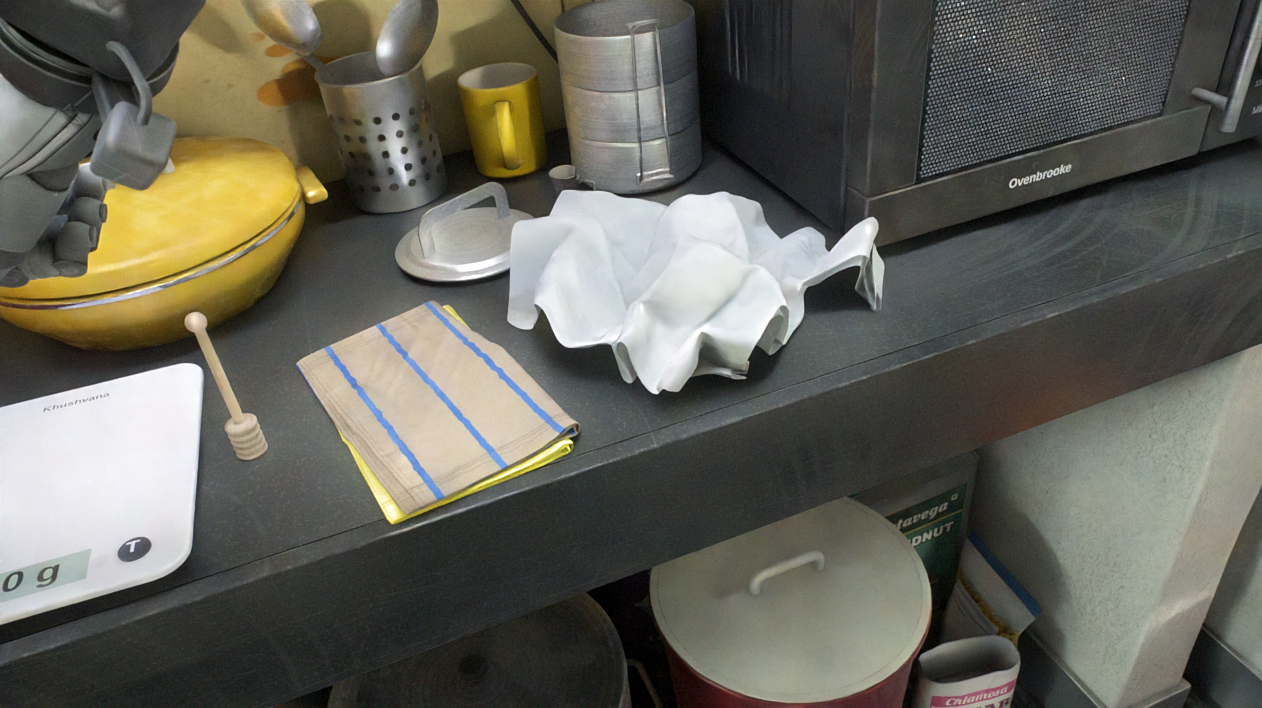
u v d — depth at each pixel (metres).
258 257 0.734
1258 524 1.156
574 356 0.685
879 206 0.723
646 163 0.870
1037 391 0.715
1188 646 1.163
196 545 0.559
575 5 0.983
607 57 0.812
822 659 0.949
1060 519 1.175
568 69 0.844
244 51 0.889
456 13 0.942
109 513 0.562
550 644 0.967
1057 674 1.260
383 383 0.663
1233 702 1.265
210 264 0.702
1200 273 0.714
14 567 0.532
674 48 0.823
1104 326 0.704
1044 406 0.729
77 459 0.608
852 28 0.669
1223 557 1.067
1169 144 0.808
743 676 0.942
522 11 0.935
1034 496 1.210
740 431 0.617
